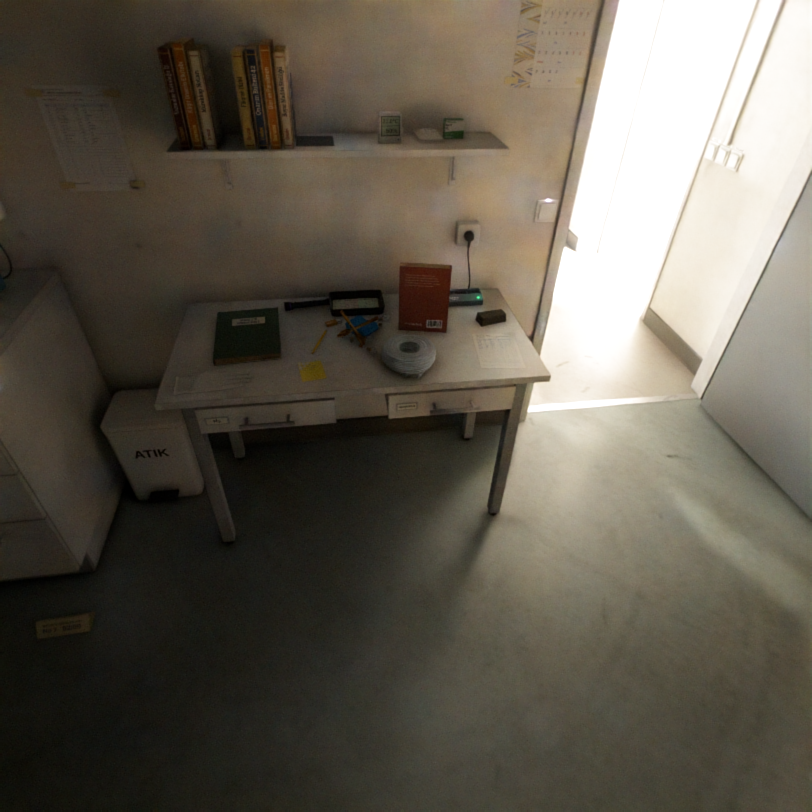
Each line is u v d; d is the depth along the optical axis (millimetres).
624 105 3626
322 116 1670
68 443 1810
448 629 1797
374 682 1656
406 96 1671
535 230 2025
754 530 2160
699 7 3277
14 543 1680
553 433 2585
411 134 1715
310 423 1712
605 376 2970
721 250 2757
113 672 1657
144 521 2108
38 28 1432
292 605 1848
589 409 2738
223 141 1578
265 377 1624
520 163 1857
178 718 1561
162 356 2120
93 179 1681
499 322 1917
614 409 2744
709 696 1652
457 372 1673
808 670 1724
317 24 1520
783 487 2322
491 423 2619
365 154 1555
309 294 2048
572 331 3339
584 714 1601
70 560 1772
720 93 2667
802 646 1786
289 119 1487
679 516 2206
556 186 1929
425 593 1898
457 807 1413
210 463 1755
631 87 3553
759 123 2462
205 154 1490
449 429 2586
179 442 2018
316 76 1600
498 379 1652
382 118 1561
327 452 2439
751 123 2507
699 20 3321
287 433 2461
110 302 1946
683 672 1707
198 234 1841
